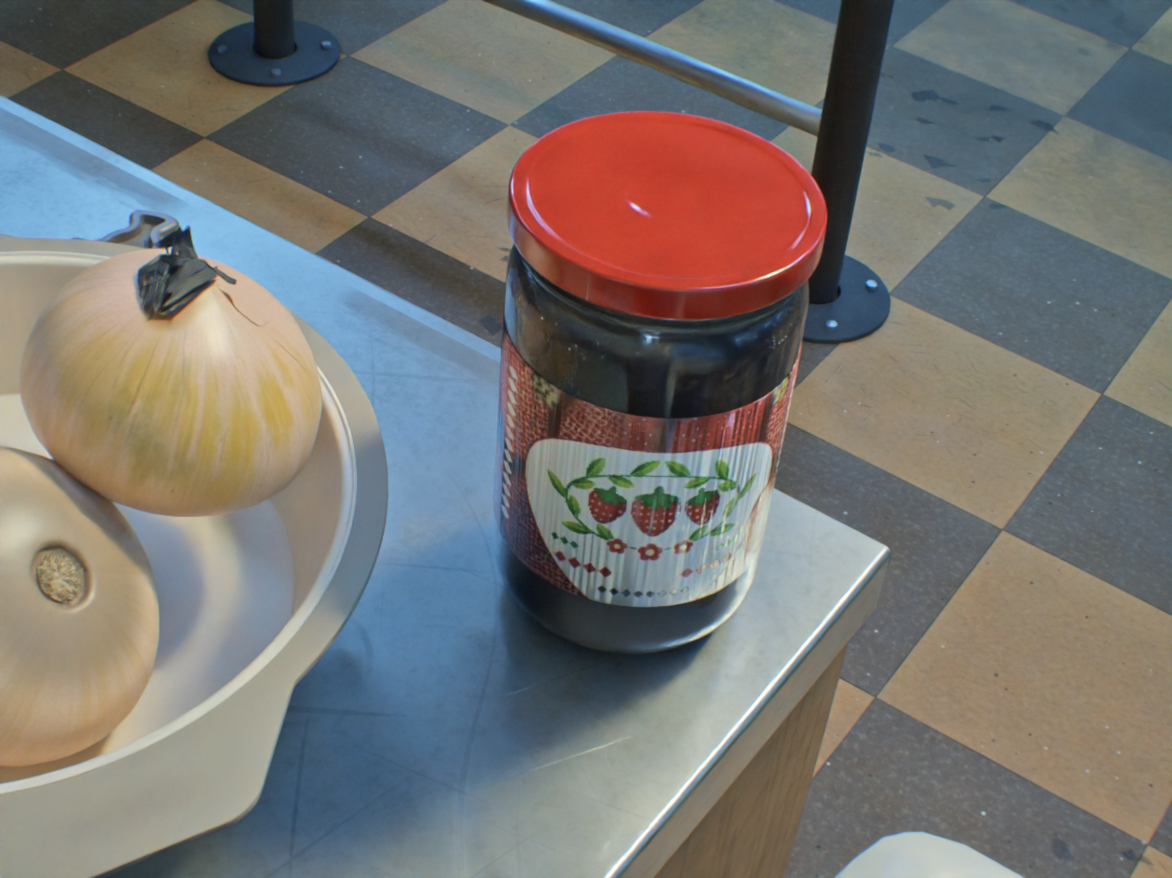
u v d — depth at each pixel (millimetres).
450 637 535
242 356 468
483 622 540
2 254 570
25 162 715
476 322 2117
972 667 1752
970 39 2771
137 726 485
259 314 481
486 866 473
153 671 501
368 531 485
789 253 445
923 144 2508
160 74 2513
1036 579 1853
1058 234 2359
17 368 583
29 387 468
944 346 2148
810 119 2050
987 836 1593
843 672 1736
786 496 593
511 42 2644
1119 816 1618
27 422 577
